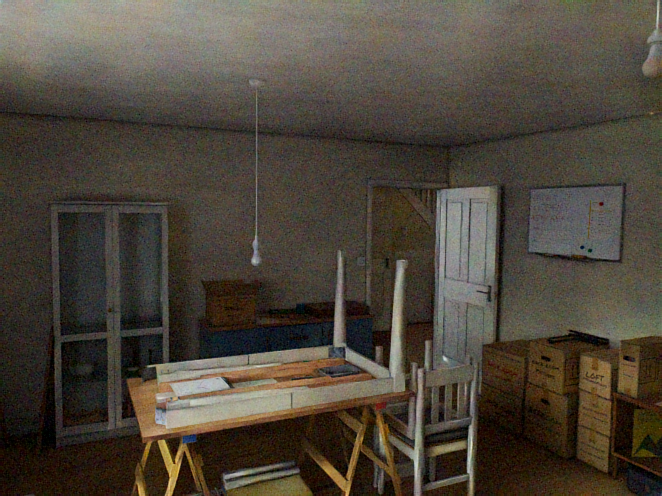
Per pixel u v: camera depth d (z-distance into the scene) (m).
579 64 2.451
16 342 4.010
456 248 5.366
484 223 4.968
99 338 3.908
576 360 3.803
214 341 4.243
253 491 2.873
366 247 5.262
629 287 3.809
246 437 4.069
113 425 3.992
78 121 4.091
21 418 4.059
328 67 2.556
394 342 2.856
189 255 4.526
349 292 5.226
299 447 3.909
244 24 1.975
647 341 3.412
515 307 4.811
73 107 3.670
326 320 4.651
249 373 3.006
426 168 5.523
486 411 4.477
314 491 3.069
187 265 4.525
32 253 4.016
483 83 2.836
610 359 3.594
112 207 3.887
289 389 2.736
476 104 3.394
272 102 3.412
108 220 3.881
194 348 4.599
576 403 3.780
